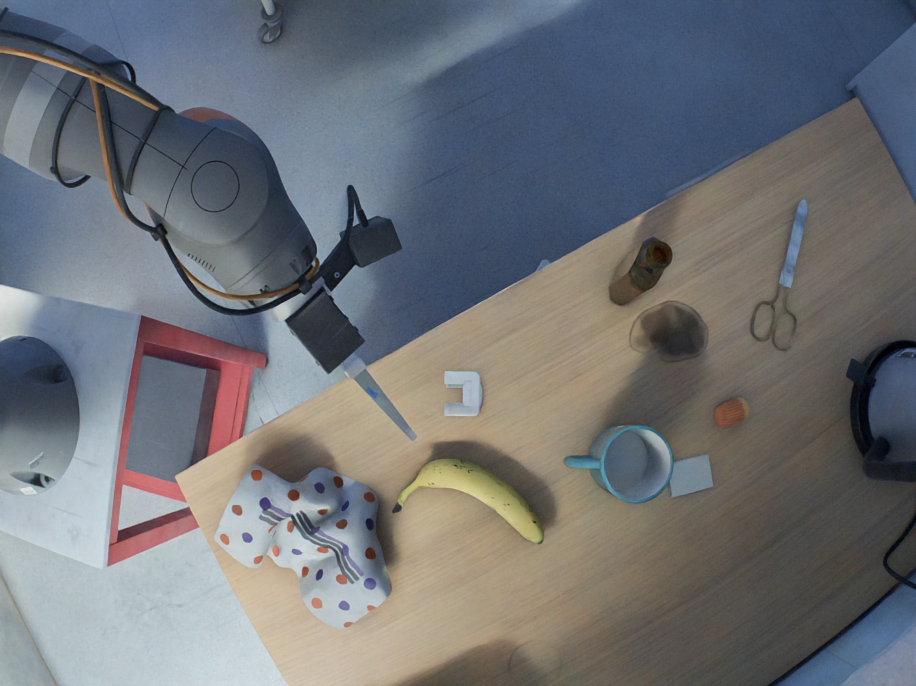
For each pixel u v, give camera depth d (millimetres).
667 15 1860
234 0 1857
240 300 644
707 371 863
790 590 840
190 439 1504
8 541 1721
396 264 1793
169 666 1700
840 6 1877
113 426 964
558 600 839
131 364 983
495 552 844
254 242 648
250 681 1700
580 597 840
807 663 827
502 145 1821
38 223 1799
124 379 970
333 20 1850
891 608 806
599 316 868
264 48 1843
